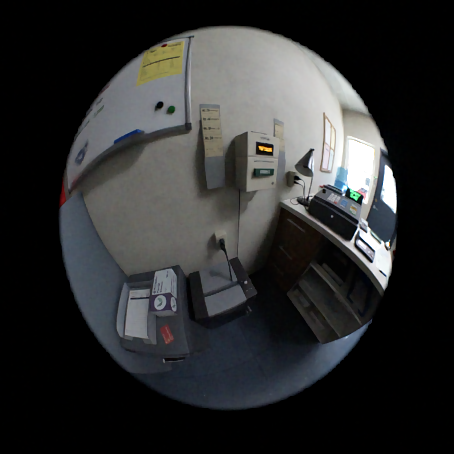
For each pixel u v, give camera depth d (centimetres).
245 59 19.2
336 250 54.7
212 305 45.9
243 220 67.2
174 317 34.4
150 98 18.5
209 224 57.9
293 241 70.6
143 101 17.6
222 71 22.4
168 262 57.9
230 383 25.2
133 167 29.2
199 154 39.5
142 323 26.2
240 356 48.5
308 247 57.2
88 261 15.7
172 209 45.3
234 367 39.6
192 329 38.9
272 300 91.0
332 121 58.6
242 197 58.6
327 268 48.2
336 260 47.7
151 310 29.0
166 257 55.6
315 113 47.4
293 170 65.8
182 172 40.0
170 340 24.7
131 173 29.8
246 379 27.8
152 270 55.2
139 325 24.6
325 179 99.3
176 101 24.1
